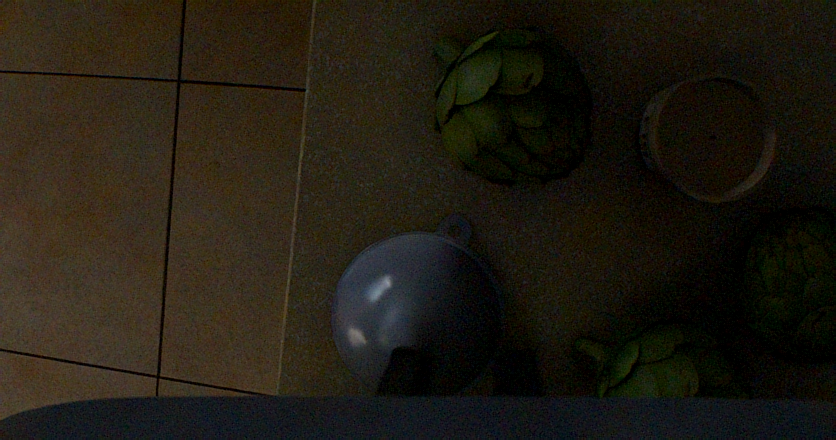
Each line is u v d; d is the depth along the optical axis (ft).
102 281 5.473
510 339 1.935
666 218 1.768
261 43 4.841
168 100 5.086
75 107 5.278
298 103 4.851
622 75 1.735
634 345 1.649
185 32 4.963
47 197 5.468
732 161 1.515
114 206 5.339
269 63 4.852
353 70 1.917
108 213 5.362
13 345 5.779
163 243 5.291
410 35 1.860
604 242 1.823
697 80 1.453
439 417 0.255
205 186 5.131
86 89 5.231
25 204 5.527
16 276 5.660
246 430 0.260
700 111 1.515
